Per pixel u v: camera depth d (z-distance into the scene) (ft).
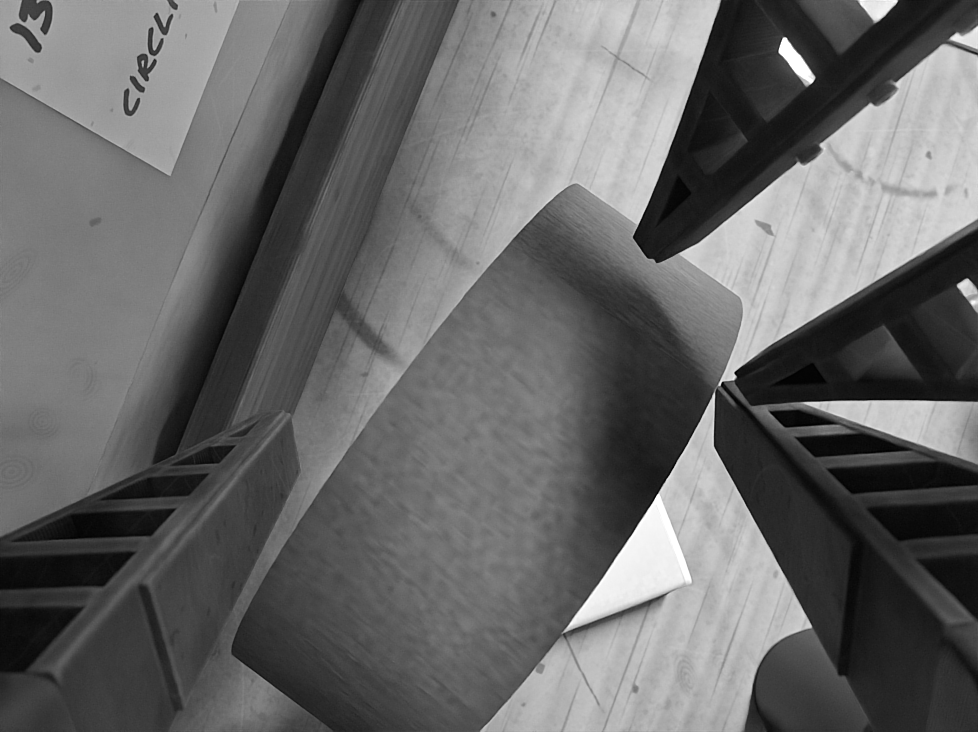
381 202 1.182
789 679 1.017
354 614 0.337
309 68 0.996
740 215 1.156
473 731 0.340
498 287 0.348
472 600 0.324
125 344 0.694
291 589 0.343
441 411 0.326
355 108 0.959
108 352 0.672
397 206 1.181
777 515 0.306
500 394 0.330
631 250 0.401
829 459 0.291
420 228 1.176
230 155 0.881
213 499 0.302
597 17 1.194
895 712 0.217
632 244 0.408
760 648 1.097
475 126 1.187
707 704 1.093
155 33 0.573
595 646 1.108
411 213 1.179
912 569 0.213
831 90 0.243
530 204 1.172
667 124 1.173
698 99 0.280
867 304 0.265
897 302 0.254
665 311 0.375
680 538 1.116
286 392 1.081
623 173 1.170
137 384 0.863
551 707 1.102
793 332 0.319
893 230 1.143
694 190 0.298
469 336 0.336
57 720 0.194
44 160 0.513
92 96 0.532
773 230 1.151
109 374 0.686
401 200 1.181
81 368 0.641
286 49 0.917
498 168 1.179
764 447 0.318
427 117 1.192
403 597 0.329
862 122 1.160
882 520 0.254
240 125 0.878
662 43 1.186
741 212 1.156
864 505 0.254
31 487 0.629
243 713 1.121
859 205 1.149
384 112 1.055
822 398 0.292
